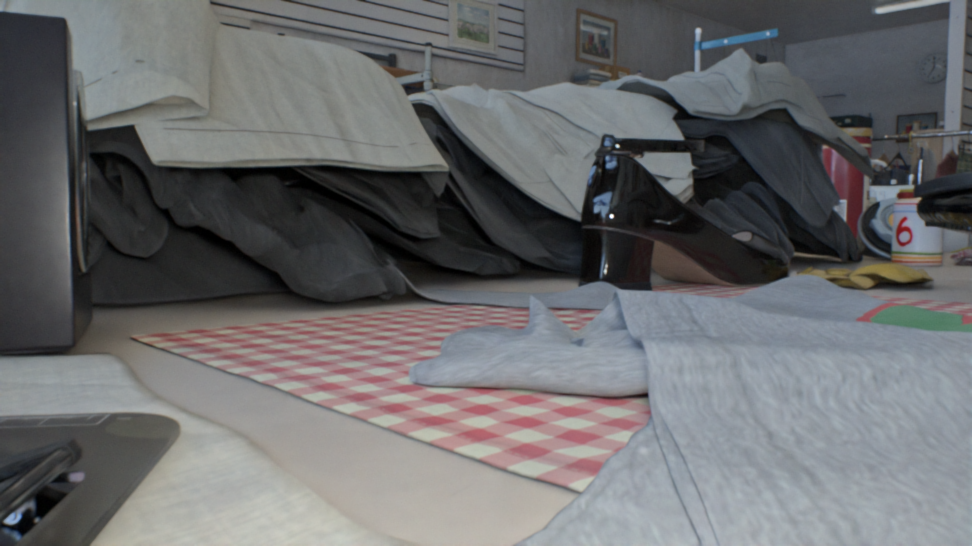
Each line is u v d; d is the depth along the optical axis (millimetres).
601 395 226
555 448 182
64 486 142
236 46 499
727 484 145
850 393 189
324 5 4695
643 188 543
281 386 244
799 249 1122
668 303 286
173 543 128
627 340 268
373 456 179
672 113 829
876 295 565
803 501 137
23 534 121
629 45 6782
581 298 480
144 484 156
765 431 180
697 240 578
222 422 208
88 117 402
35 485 127
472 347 294
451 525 140
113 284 463
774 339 238
